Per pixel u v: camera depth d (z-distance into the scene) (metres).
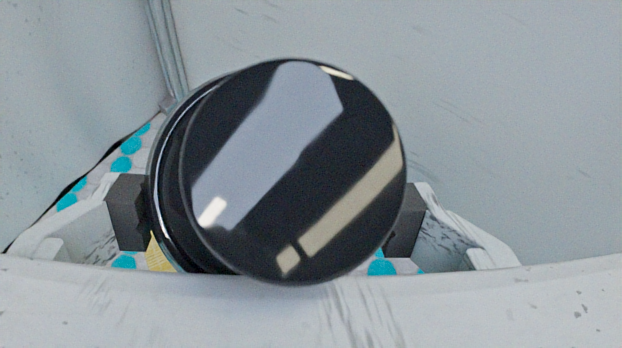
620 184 0.263
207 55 0.552
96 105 0.538
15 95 0.393
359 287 0.057
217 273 0.085
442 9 0.273
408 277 0.060
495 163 0.347
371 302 0.054
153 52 0.576
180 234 0.084
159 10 0.493
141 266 0.496
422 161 0.424
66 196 0.551
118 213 0.087
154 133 0.638
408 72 0.343
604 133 0.245
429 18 0.287
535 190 0.335
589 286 0.057
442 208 0.094
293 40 0.409
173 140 0.086
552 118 0.270
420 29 0.301
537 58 0.248
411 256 0.101
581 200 0.307
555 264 0.064
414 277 0.060
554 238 0.364
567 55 0.227
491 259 0.075
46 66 0.410
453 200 0.428
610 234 0.300
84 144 0.546
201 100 0.088
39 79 0.410
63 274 0.052
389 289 0.057
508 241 0.419
